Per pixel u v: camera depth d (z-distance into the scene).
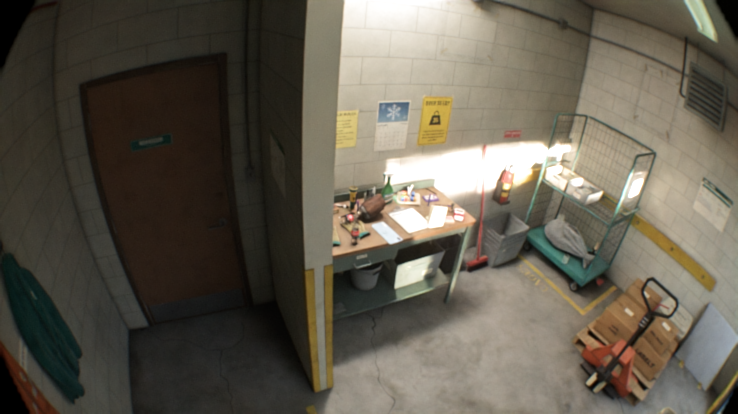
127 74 1.579
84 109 1.511
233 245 2.560
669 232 2.740
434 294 3.290
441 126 2.882
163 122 1.867
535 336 2.861
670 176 2.650
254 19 1.813
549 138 3.665
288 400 2.207
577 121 3.679
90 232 1.899
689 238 2.489
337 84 1.274
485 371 2.543
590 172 3.658
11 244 0.787
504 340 2.826
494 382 2.448
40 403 0.519
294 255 1.838
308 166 1.400
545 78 3.159
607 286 3.470
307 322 1.881
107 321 1.961
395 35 2.281
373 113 2.541
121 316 2.330
